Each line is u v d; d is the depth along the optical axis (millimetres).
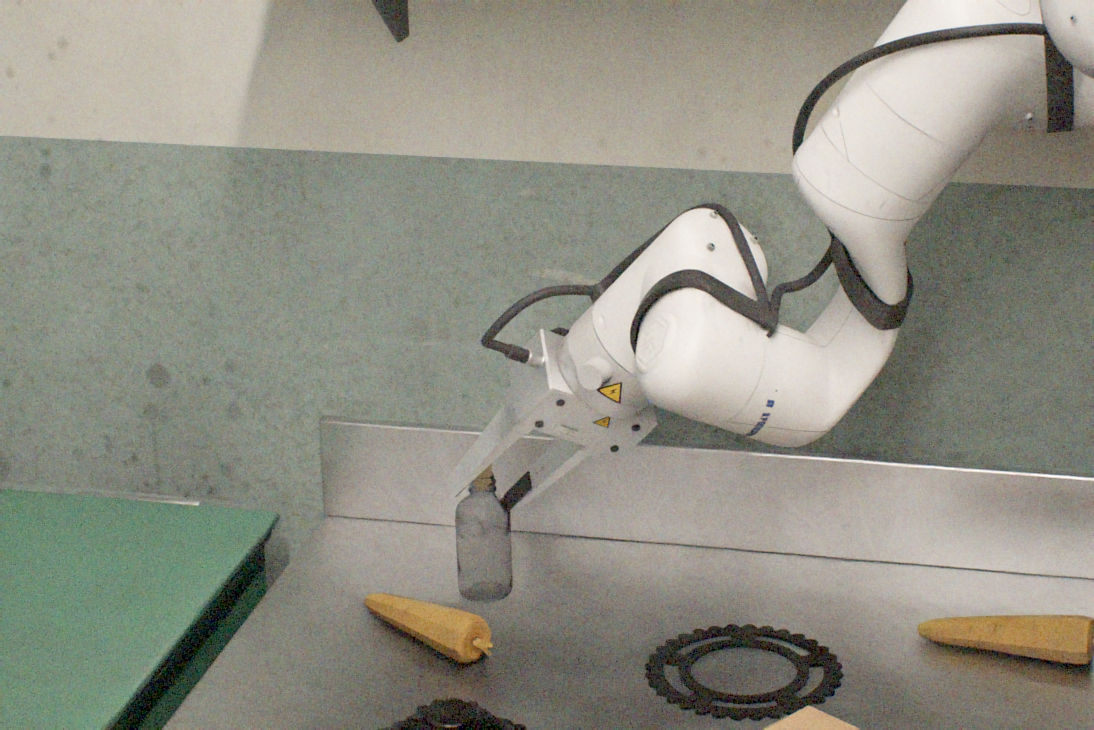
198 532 1873
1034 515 1801
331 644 1739
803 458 1827
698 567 1841
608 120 1786
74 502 1930
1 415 1993
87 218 1912
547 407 1677
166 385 1948
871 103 1466
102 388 1963
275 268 1890
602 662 1706
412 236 1854
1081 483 1783
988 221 1746
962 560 1826
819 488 1833
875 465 1816
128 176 1891
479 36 1786
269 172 1863
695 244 1597
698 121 1770
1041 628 1683
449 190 1834
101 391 1964
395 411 1909
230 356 1926
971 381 1791
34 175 1910
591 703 1653
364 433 1906
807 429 1592
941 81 1442
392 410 1909
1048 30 1380
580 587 1814
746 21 1736
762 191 1777
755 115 1759
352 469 1919
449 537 1898
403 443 1901
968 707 1637
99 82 1870
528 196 1821
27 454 2001
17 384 1980
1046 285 1753
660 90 1769
